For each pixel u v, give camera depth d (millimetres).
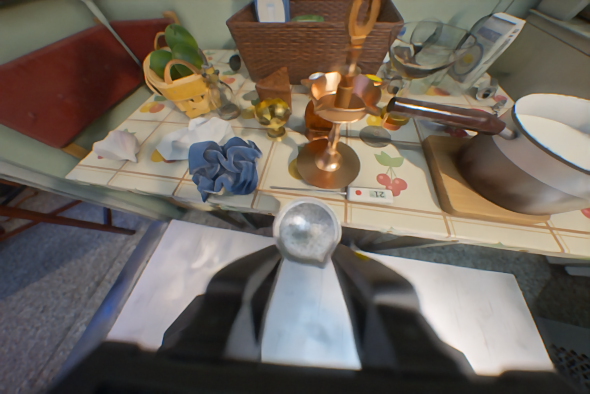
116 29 533
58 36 459
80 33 470
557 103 195
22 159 429
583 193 145
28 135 408
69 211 1088
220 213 716
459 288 304
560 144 186
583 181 139
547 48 339
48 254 937
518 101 189
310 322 290
